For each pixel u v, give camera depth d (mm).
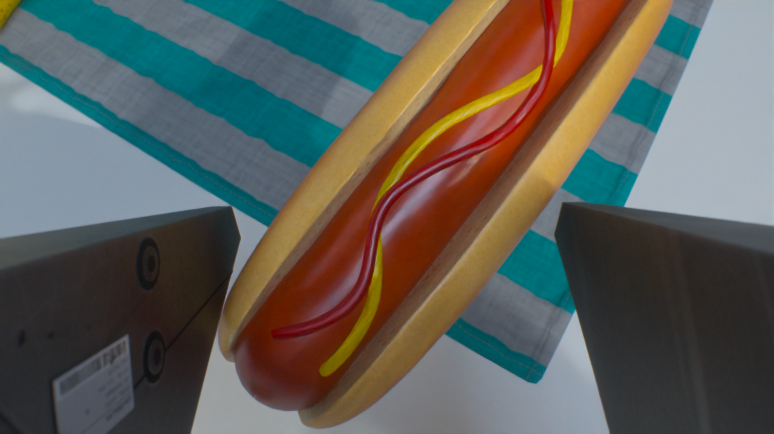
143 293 85
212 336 118
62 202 261
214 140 269
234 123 272
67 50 293
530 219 125
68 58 291
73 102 281
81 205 260
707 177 253
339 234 121
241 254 249
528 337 230
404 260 120
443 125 122
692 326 71
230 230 132
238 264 247
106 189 263
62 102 282
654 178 254
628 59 126
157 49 290
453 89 126
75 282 66
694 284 71
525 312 234
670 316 78
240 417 223
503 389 224
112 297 75
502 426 218
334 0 297
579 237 119
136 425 81
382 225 119
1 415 52
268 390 116
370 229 118
